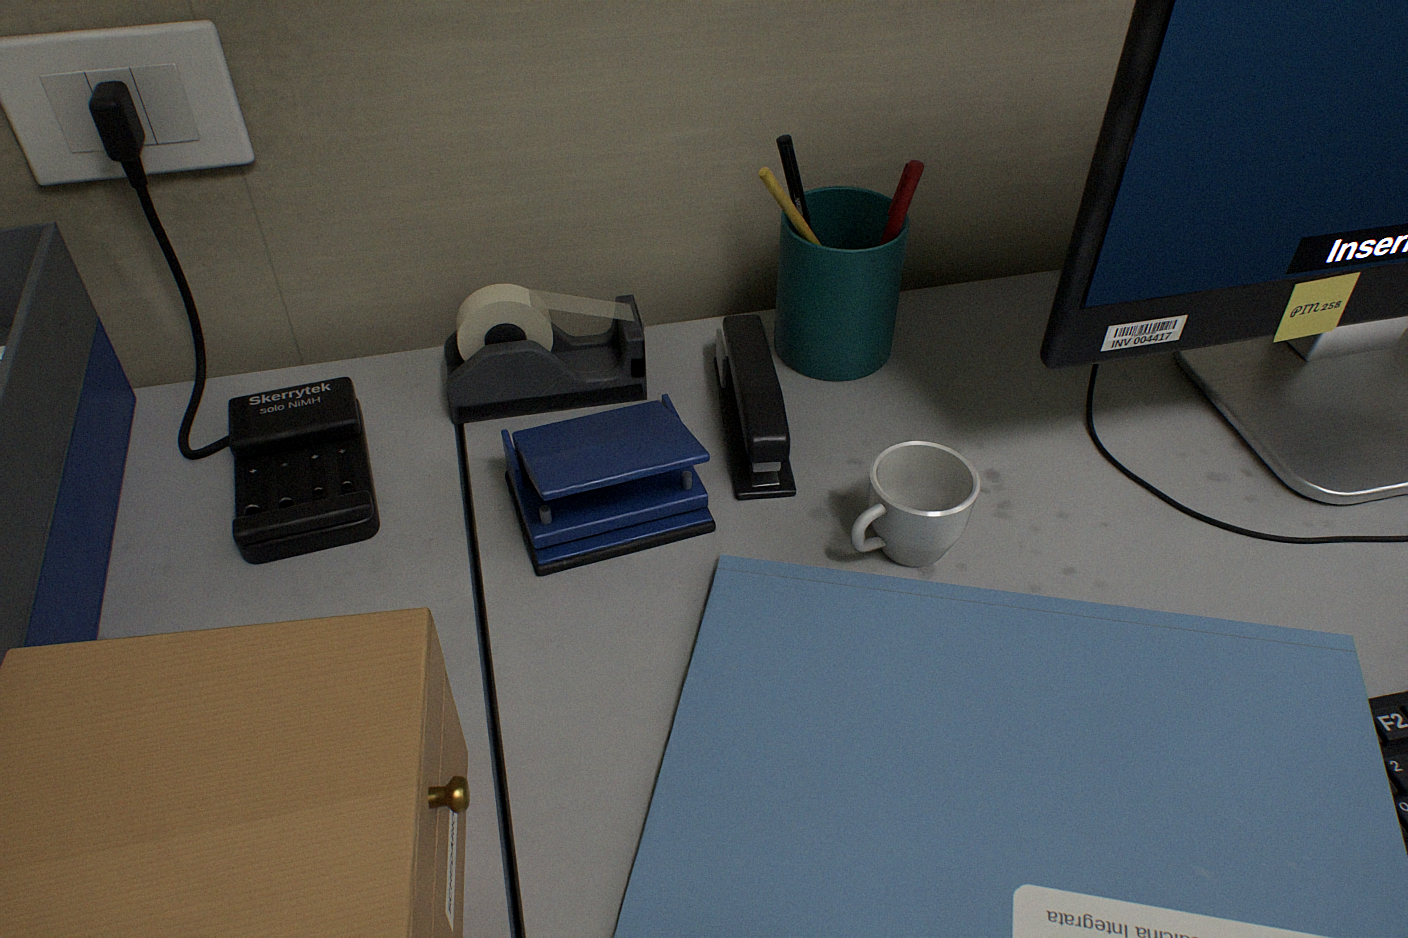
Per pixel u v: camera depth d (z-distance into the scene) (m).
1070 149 0.783
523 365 0.659
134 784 0.376
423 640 0.423
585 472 0.550
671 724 0.519
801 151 0.732
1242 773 0.477
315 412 0.641
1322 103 0.486
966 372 0.722
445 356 0.691
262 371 0.718
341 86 0.630
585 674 0.540
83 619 0.541
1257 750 0.484
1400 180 0.529
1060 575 0.590
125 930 0.339
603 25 0.643
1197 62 0.456
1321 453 0.645
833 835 0.466
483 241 0.719
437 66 0.636
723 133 0.709
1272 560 0.599
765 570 0.576
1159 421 0.686
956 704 0.510
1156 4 0.435
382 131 0.653
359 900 0.347
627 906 0.448
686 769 0.493
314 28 0.605
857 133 0.733
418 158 0.670
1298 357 0.713
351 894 0.348
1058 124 0.767
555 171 0.698
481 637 0.561
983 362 0.730
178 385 0.706
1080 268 0.522
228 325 0.714
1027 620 0.544
